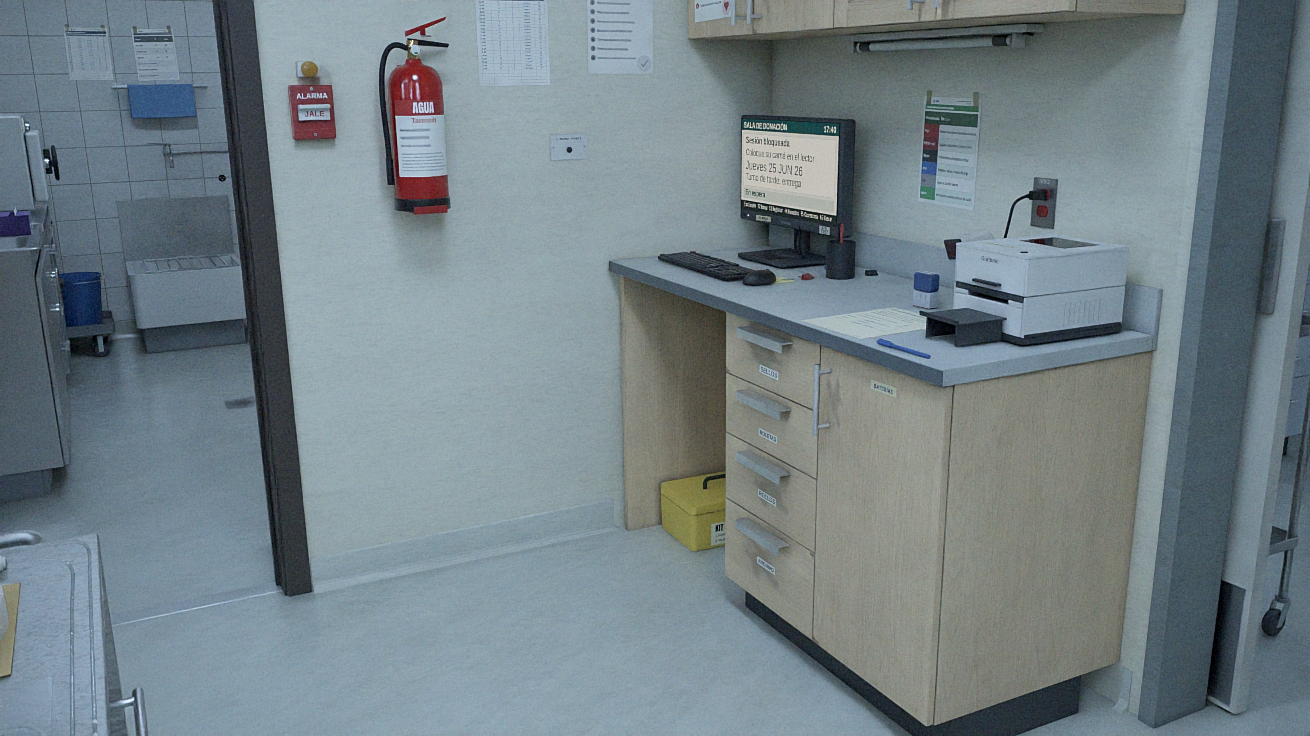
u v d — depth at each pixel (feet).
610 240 11.253
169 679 9.075
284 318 9.905
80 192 20.383
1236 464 8.053
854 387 7.896
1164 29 7.447
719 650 9.427
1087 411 7.675
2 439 12.820
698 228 11.692
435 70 9.665
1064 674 8.201
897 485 7.597
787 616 9.125
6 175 15.443
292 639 9.701
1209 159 7.227
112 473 13.887
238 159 9.492
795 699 8.673
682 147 11.393
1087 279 7.568
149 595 10.568
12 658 3.954
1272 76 7.216
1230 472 7.959
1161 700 8.192
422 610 10.202
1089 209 8.196
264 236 9.672
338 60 9.666
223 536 11.919
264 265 9.726
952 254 8.563
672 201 11.479
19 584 4.534
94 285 19.753
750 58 11.526
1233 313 7.573
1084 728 8.243
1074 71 8.159
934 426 7.173
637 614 10.076
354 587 10.682
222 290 20.209
